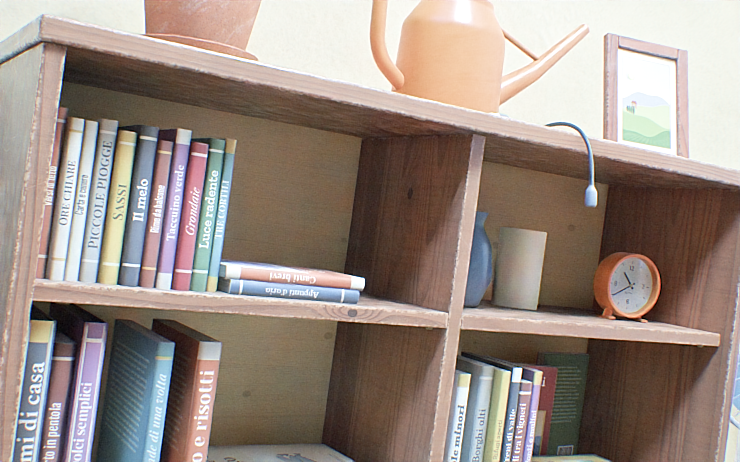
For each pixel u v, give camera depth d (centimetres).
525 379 119.1
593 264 154.6
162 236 91.3
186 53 86.2
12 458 84.7
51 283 83.8
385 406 116.4
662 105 141.6
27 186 80.2
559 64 151.4
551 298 150.2
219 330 120.5
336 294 101.8
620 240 151.5
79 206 87.4
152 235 90.4
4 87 95.9
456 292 107.6
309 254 126.6
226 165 94.9
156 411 92.4
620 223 151.9
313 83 93.3
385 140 124.1
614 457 147.1
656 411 141.0
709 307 135.0
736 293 131.3
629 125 138.7
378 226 123.0
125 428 97.8
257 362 123.6
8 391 80.5
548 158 124.6
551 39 150.2
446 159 111.3
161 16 92.8
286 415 126.4
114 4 113.4
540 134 109.3
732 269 132.4
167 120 115.0
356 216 128.4
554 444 145.0
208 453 108.5
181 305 90.3
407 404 112.3
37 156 80.5
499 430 114.9
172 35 90.9
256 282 96.8
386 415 116.0
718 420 131.4
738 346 131.9
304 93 93.0
